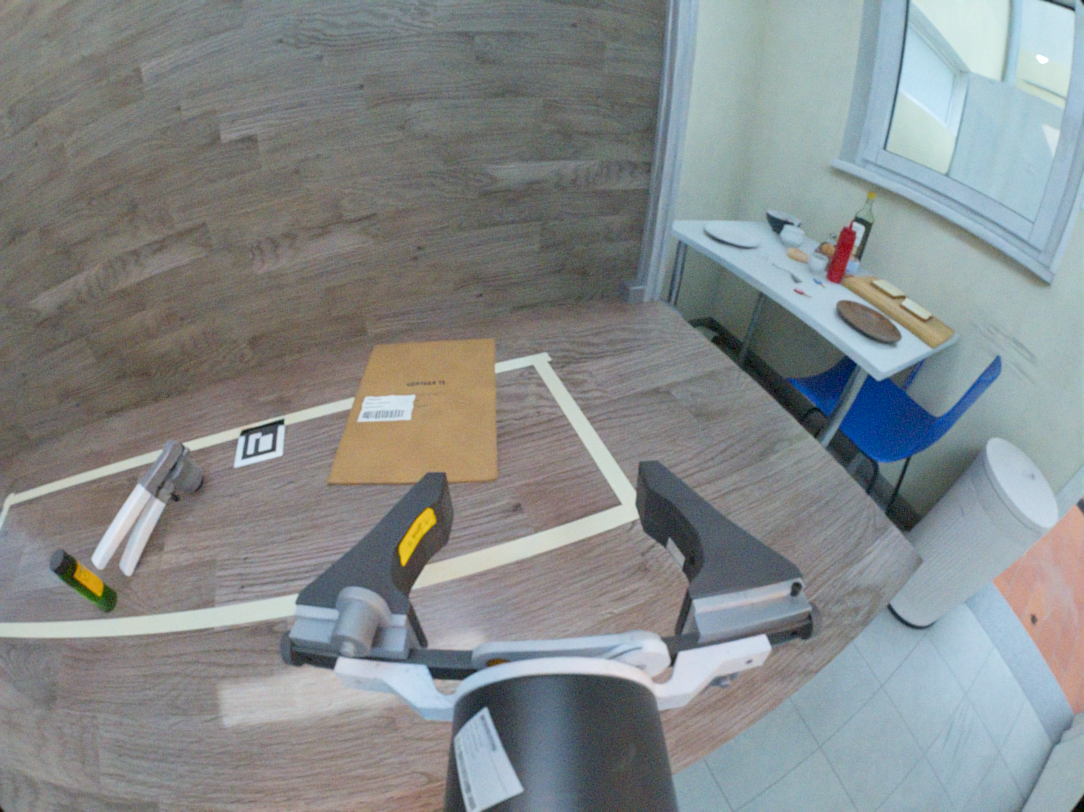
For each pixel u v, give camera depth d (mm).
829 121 1103
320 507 438
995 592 875
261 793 197
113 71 240
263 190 464
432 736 267
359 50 396
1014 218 617
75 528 348
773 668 304
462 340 693
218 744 220
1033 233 569
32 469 403
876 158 1031
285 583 361
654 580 386
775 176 1454
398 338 705
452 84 476
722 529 140
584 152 615
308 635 106
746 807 601
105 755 159
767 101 1324
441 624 348
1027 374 667
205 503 423
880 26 747
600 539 424
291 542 399
